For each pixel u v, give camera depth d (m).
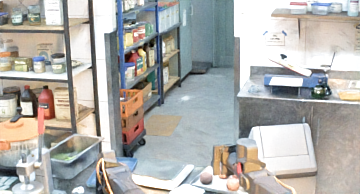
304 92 3.537
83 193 2.255
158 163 2.398
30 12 4.424
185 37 7.177
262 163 1.538
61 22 3.931
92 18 4.236
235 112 4.151
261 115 3.508
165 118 5.852
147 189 2.284
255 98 3.468
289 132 3.063
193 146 5.072
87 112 4.363
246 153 1.518
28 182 2.063
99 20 4.266
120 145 4.640
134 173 2.304
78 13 4.301
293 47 3.889
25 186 2.054
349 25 3.728
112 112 4.454
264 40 3.937
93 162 2.570
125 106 4.658
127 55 5.858
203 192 2.114
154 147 5.072
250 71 4.010
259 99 3.462
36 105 4.270
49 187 2.187
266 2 3.856
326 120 3.392
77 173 2.436
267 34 3.917
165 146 5.090
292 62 3.921
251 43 3.971
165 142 5.188
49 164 2.180
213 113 5.987
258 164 1.525
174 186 2.251
